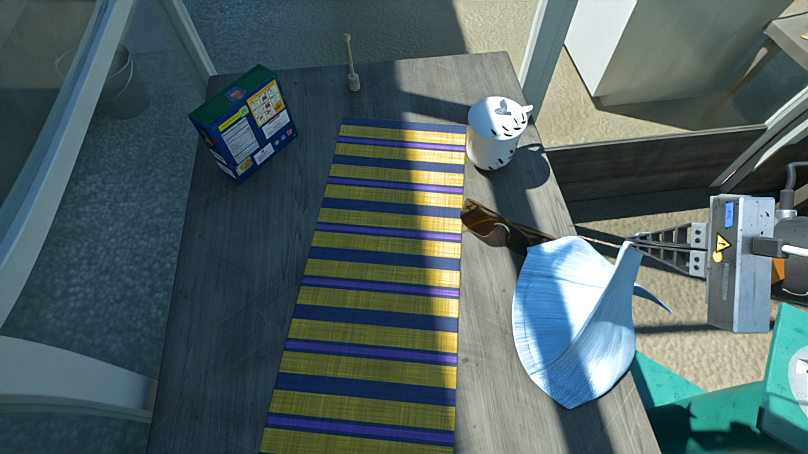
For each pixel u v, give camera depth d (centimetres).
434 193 65.5
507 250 60.5
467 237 61.6
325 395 50.1
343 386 50.6
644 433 48.3
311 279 57.7
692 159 145.8
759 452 82.0
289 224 62.5
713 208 29.2
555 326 54.2
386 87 78.0
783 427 64.9
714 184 162.5
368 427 48.4
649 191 160.8
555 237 61.7
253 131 62.6
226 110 56.7
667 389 124.7
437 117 74.2
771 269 28.0
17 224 38.5
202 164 68.2
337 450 47.1
